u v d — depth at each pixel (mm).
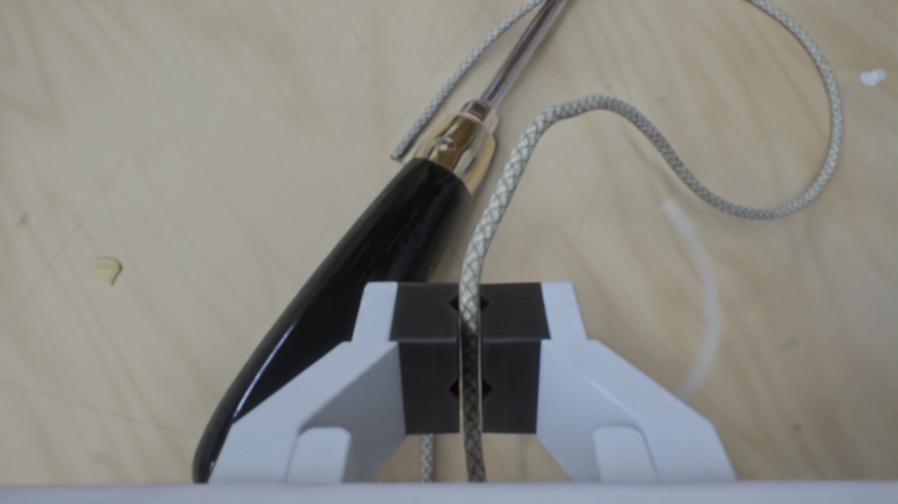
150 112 193
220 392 170
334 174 188
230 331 174
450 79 192
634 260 182
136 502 56
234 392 144
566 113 109
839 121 192
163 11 204
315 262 180
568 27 204
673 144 193
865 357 175
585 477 87
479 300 105
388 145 191
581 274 180
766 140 194
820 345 176
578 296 179
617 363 82
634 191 188
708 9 207
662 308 178
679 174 152
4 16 203
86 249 181
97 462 164
